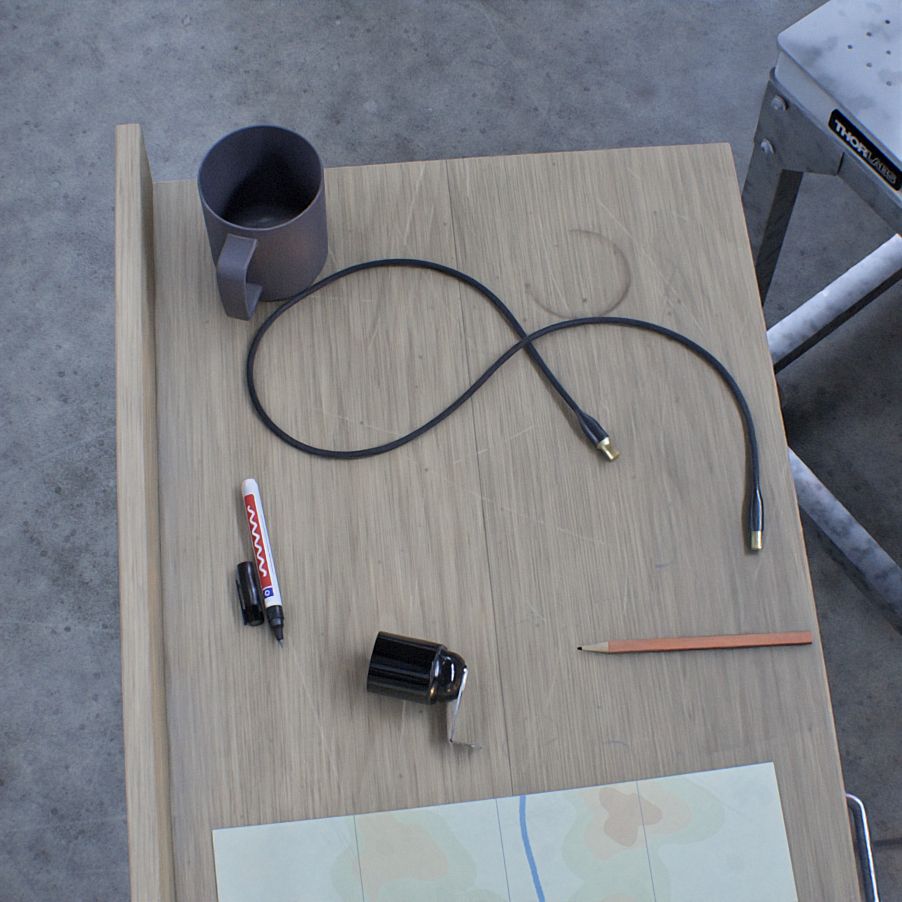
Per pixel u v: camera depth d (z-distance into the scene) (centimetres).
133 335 124.0
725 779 119.2
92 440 234.7
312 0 264.7
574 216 137.2
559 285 134.7
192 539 126.0
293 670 122.2
